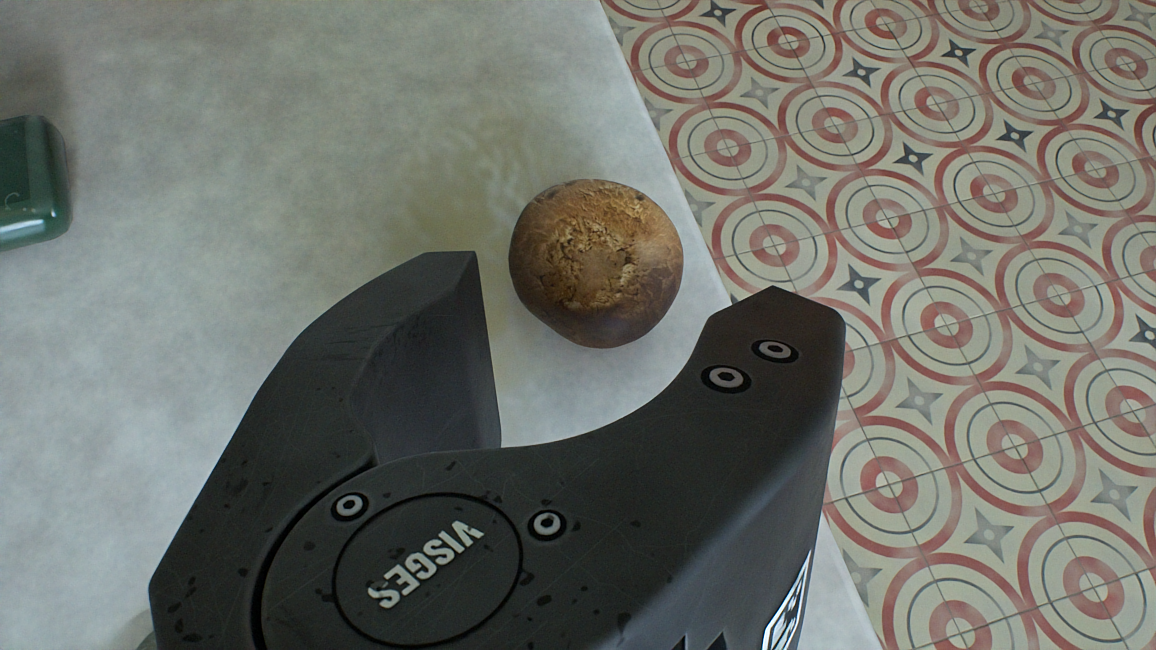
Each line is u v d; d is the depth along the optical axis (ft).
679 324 0.832
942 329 4.177
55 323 0.795
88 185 0.870
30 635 0.669
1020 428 3.951
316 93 0.944
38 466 0.732
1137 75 5.078
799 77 4.915
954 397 4.006
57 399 0.761
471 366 0.619
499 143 0.925
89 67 0.943
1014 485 3.817
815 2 5.217
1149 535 3.743
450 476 0.397
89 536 0.707
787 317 0.530
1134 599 3.607
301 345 0.495
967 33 5.164
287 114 0.927
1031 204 4.574
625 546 0.358
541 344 0.814
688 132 4.675
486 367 0.683
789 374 0.463
